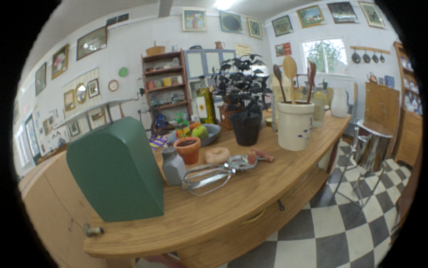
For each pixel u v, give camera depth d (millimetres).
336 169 1097
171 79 2202
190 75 2020
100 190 152
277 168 314
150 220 199
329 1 751
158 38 1826
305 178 892
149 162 249
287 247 557
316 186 771
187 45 2118
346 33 957
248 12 2221
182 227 188
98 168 144
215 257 464
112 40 1394
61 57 742
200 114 723
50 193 122
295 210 647
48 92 778
